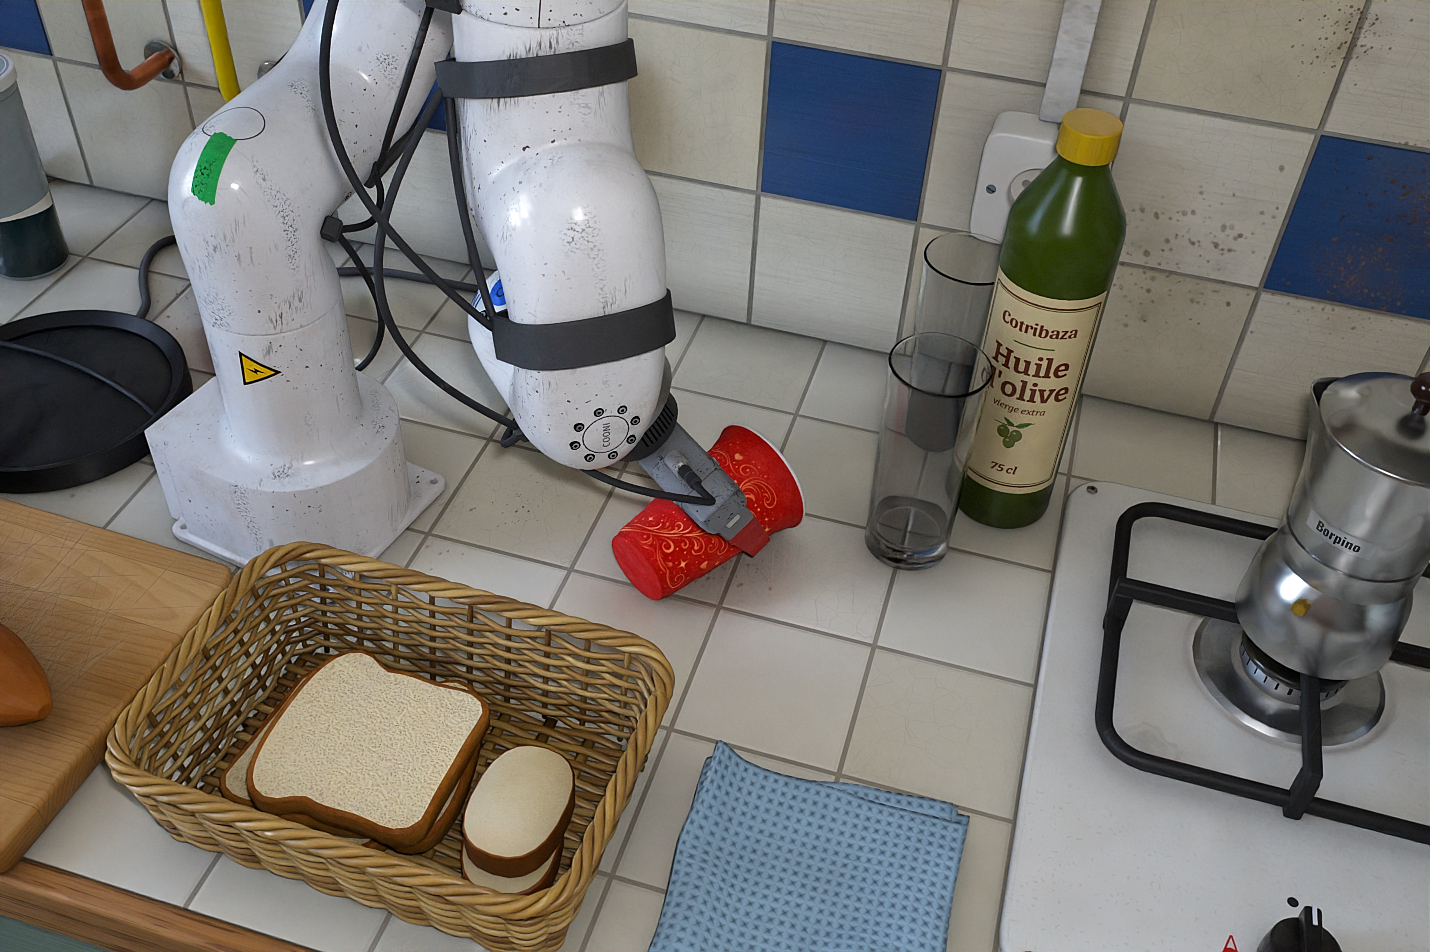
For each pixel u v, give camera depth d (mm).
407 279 1104
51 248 1080
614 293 624
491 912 616
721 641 838
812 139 956
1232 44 832
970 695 815
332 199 752
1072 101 872
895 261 1000
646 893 709
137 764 690
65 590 819
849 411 1007
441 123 1037
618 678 750
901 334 1042
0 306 1057
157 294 1078
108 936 704
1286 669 797
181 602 816
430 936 686
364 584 774
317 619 798
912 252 993
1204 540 909
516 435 707
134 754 683
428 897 636
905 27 884
